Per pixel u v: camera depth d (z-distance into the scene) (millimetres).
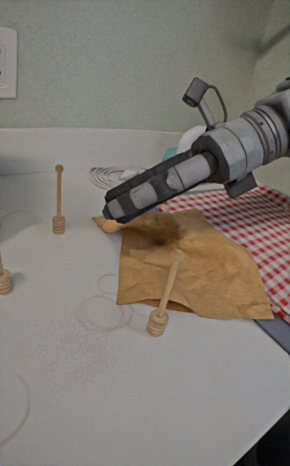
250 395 245
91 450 182
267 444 842
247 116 257
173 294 325
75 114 592
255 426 218
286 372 273
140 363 258
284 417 744
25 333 258
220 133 236
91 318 294
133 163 731
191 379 252
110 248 411
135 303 327
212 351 285
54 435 185
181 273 388
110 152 674
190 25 611
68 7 460
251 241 491
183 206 555
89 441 187
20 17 430
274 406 237
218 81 755
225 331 313
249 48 745
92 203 520
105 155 671
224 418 221
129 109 659
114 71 583
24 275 326
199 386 247
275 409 234
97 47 533
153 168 301
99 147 650
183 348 283
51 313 288
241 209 609
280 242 511
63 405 207
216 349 288
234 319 332
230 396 241
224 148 229
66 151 608
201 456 191
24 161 565
